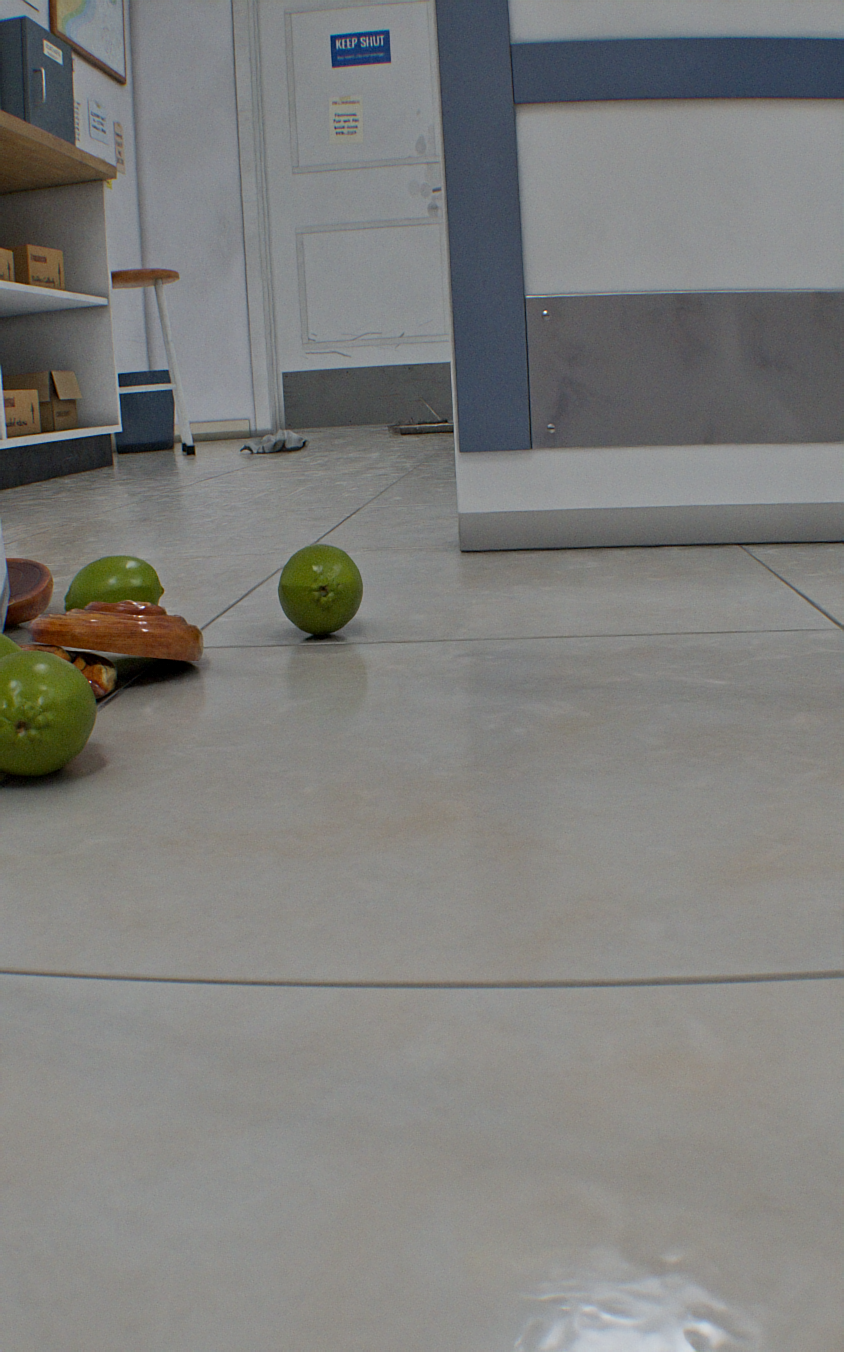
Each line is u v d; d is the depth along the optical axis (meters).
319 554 0.764
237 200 4.685
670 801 0.448
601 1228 0.214
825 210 1.026
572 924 0.350
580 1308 0.193
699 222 1.044
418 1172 0.237
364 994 0.315
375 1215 0.223
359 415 4.955
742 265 1.048
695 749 0.508
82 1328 0.191
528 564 1.051
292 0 4.551
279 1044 0.291
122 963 0.339
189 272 4.779
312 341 4.901
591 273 1.067
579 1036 0.287
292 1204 0.227
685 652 0.688
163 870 0.408
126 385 4.112
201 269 4.771
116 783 0.506
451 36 1.019
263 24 4.589
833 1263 0.196
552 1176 0.232
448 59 1.024
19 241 3.239
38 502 2.159
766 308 1.053
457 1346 0.186
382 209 4.734
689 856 0.394
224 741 0.561
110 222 4.396
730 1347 0.179
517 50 1.015
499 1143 0.245
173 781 0.506
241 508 1.743
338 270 4.817
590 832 0.422
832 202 1.023
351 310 4.852
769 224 1.036
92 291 3.253
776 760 0.486
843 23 0.979
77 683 0.511
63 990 0.322
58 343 3.300
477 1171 0.236
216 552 1.253
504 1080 0.270
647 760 0.498
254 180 4.644
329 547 0.776
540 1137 0.246
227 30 4.510
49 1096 0.268
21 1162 0.242
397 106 4.621
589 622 0.787
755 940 0.330
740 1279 0.196
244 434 4.911
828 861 0.380
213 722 0.596
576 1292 0.197
